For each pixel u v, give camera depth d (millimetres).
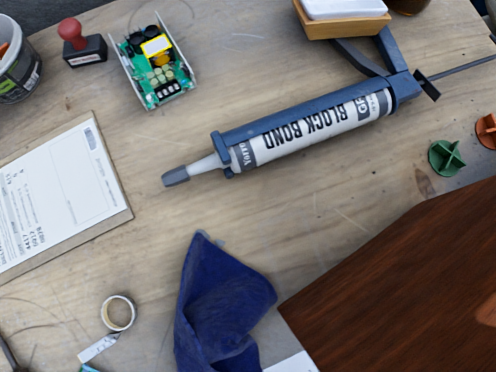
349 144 416
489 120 412
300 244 389
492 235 155
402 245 267
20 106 433
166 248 389
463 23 465
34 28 693
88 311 372
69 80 440
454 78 440
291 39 452
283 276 381
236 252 387
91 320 369
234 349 295
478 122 421
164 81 411
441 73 406
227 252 388
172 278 381
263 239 391
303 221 395
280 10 464
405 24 461
